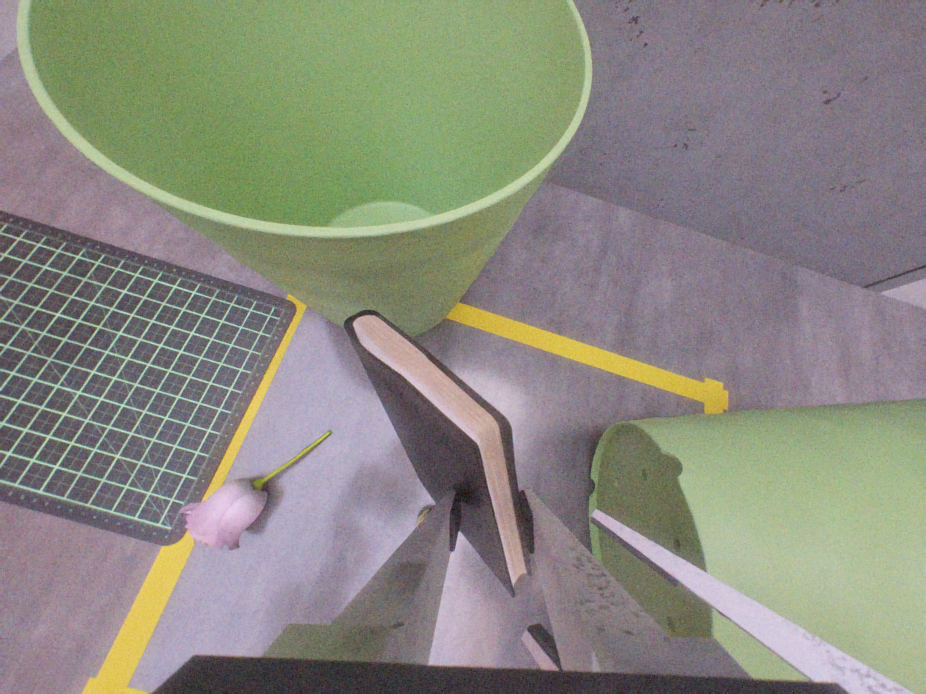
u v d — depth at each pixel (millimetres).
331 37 306
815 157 509
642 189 649
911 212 540
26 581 318
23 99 474
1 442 346
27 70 146
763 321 530
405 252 171
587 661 56
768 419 283
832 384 511
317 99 342
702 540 208
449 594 361
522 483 406
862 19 371
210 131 274
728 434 265
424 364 132
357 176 437
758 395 487
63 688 299
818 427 261
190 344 401
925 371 543
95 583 324
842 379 516
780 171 543
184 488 355
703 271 544
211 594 334
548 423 433
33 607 313
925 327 572
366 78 342
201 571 338
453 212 153
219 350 403
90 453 354
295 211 399
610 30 445
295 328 426
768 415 291
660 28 428
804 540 200
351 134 388
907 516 199
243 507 322
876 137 464
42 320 387
